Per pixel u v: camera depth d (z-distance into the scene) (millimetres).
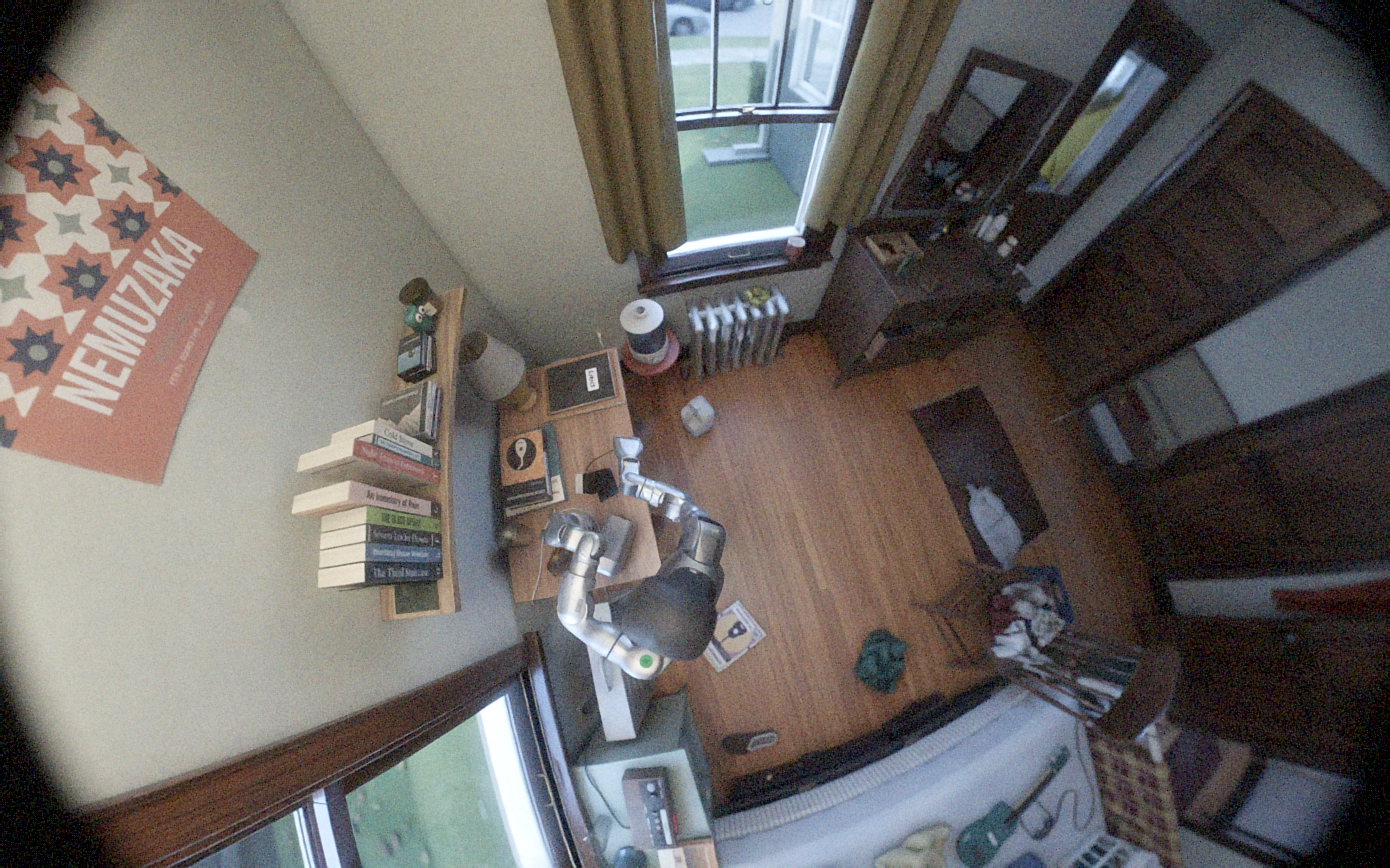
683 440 1910
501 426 1136
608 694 974
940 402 2014
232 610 224
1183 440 1236
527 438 1043
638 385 2040
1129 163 1167
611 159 871
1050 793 671
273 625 270
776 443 1907
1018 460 1850
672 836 649
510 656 785
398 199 723
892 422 1962
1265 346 758
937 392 2050
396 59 471
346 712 317
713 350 1728
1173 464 1323
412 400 582
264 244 342
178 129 172
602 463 1090
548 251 1164
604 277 1375
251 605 251
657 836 648
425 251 853
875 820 733
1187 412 1201
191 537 202
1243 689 665
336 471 397
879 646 1412
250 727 186
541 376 1201
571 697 1033
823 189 1139
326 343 478
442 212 869
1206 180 822
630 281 1441
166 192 177
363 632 412
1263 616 739
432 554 490
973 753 835
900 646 1383
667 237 1166
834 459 1870
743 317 1545
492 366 878
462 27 476
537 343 1618
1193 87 689
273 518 320
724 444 1902
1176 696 1014
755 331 1669
